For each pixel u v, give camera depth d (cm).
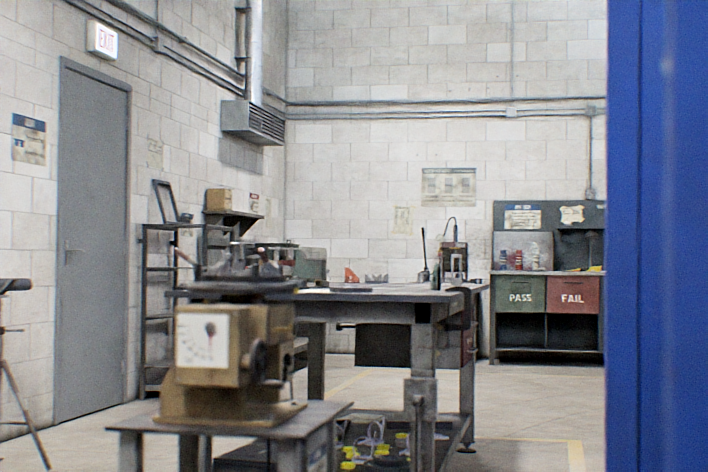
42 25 568.4
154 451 508.9
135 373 697.5
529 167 1029.3
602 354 1009.9
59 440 537.1
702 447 113.6
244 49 938.2
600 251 1010.6
